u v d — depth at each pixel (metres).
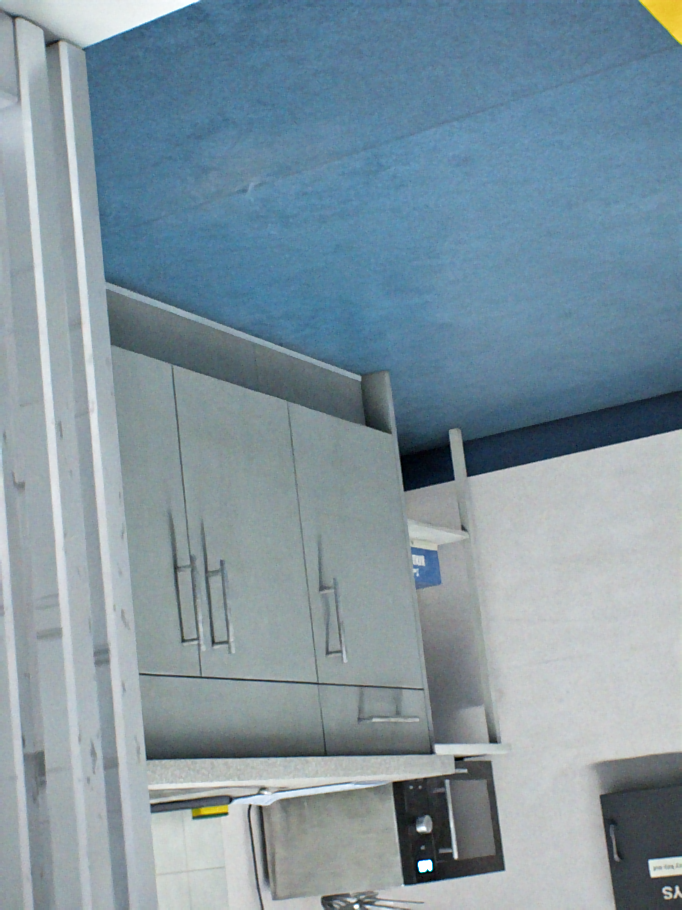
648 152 2.809
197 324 3.366
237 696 3.098
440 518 4.703
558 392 4.286
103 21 0.486
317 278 3.234
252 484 3.295
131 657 0.459
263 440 3.366
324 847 3.998
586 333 3.800
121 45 2.242
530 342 3.820
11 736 0.443
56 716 0.436
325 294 3.331
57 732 0.435
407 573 3.789
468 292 3.420
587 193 2.959
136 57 2.280
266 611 3.244
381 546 3.708
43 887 0.438
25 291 0.461
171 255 3.025
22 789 0.440
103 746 0.450
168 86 2.375
